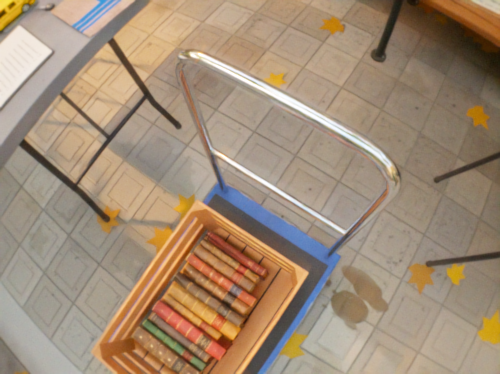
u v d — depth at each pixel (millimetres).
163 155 1377
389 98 1427
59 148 1417
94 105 1482
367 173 1317
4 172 1394
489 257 898
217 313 883
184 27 1613
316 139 1373
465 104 1410
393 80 1459
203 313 875
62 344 1134
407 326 1120
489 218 1232
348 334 1125
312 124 440
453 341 1087
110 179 1357
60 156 1403
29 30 694
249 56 1526
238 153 1370
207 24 1616
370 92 1440
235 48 1547
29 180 1372
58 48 659
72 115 1472
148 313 1013
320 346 1118
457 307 1128
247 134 1391
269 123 1404
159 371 952
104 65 1561
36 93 620
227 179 1331
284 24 1594
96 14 681
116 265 1237
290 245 1069
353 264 1206
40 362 1108
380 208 524
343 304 1159
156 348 820
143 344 828
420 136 1362
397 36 1550
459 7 1040
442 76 1464
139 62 1551
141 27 1635
